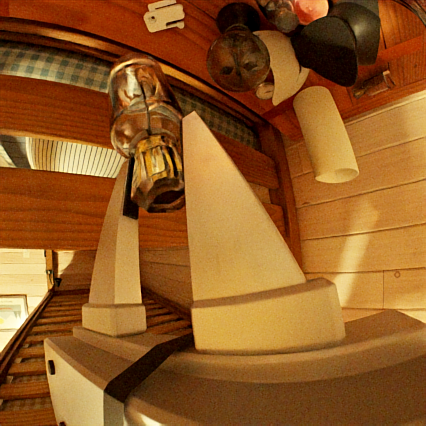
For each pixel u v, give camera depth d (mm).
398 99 311
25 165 471
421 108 262
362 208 434
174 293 1321
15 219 150
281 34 176
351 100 341
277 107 402
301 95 338
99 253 68
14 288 1165
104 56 316
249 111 550
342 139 291
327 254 515
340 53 143
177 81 459
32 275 1327
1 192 139
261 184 522
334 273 493
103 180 236
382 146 376
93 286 63
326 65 178
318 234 545
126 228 68
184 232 313
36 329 659
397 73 214
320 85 311
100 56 312
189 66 277
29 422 156
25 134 170
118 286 56
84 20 141
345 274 462
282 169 573
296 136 537
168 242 290
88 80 284
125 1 133
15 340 447
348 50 131
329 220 517
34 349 480
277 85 223
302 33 152
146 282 1857
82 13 129
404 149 325
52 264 1440
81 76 271
